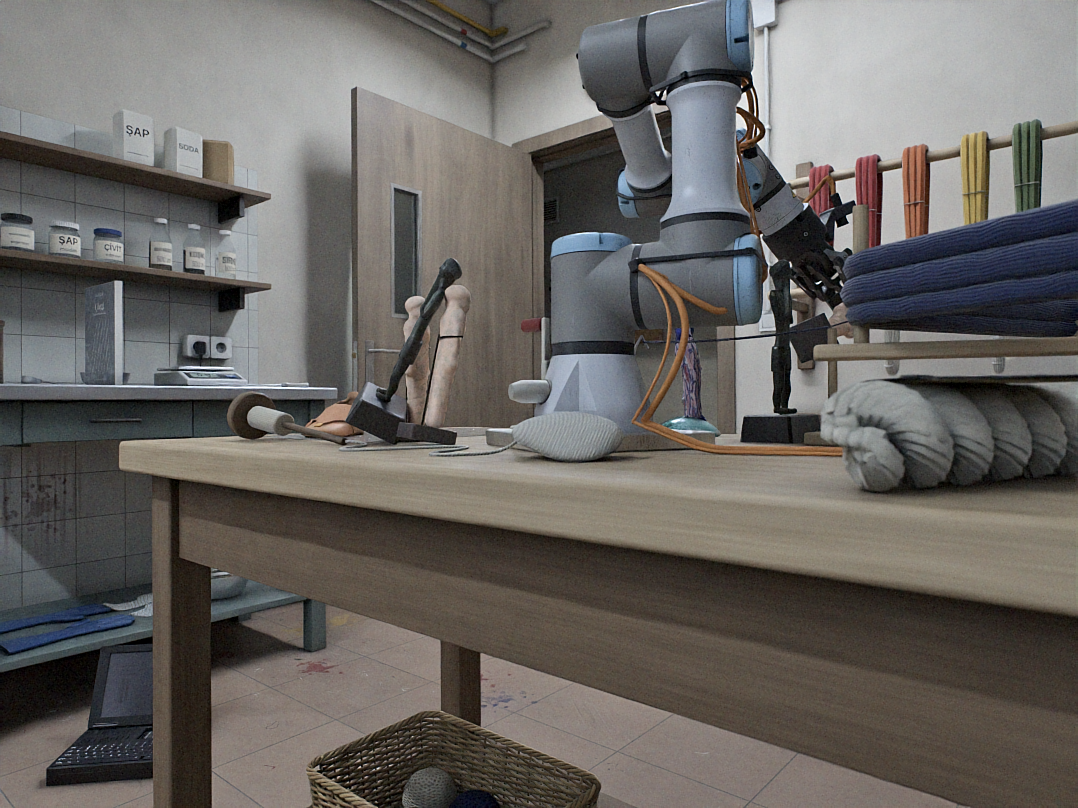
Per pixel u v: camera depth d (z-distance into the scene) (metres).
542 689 2.059
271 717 1.886
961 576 0.312
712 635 0.435
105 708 1.762
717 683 0.433
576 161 5.335
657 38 0.709
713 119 0.697
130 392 1.931
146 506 2.541
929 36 2.515
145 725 1.760
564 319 0.743
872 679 0.376
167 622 0.916
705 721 0.438
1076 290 0.403
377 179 2.972
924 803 1.466
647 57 0.718
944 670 0.354
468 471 0.517
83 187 2.397
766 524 0.370
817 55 2.768
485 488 0.502
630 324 0.740
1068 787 0.322
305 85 3.035
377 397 0.841
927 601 0.359
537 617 0.526
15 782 1.569
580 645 0.500
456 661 1.301
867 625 0.377
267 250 2.899
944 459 0.367
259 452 0.715
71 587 2.362
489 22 3.890
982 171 2.198
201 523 0.880
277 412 0.905
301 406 2.366
